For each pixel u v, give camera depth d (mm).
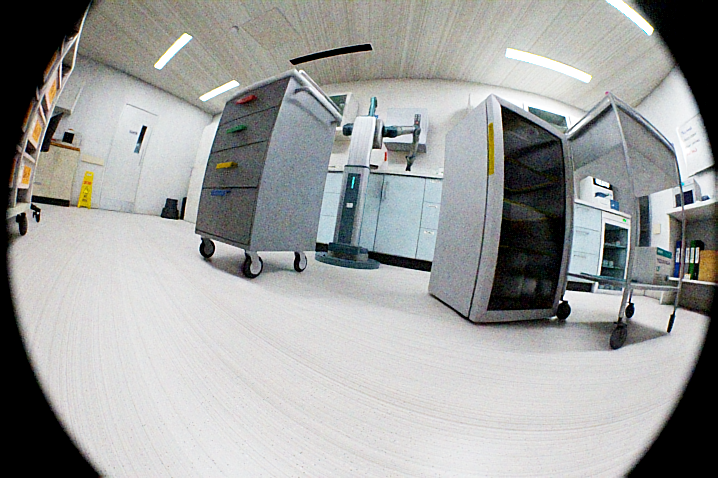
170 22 1081
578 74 1282
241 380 254
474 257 716
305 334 469
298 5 1441
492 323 669
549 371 315
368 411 248
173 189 3572
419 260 2021
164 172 3267
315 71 2741
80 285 218
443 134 2512
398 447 180
